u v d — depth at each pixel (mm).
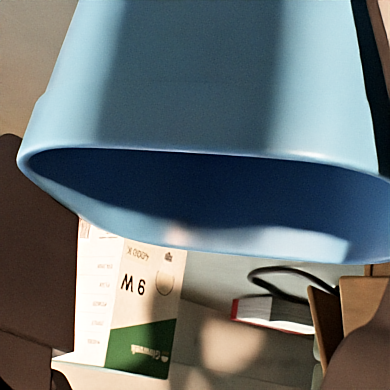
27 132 112
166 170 161
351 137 96
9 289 125
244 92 99
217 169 162
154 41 106
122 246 466
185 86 101
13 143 138
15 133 421
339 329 345
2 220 129
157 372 487
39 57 317
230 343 1087
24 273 129
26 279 129
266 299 822
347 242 150
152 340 484
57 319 132
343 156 94
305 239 154
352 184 152
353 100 98
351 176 152
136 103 102
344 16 103
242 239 157
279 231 156
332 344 333
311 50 100
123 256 465
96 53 109
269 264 670
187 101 100
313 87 98
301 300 841
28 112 385
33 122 111
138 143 100
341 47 101
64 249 140
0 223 129
